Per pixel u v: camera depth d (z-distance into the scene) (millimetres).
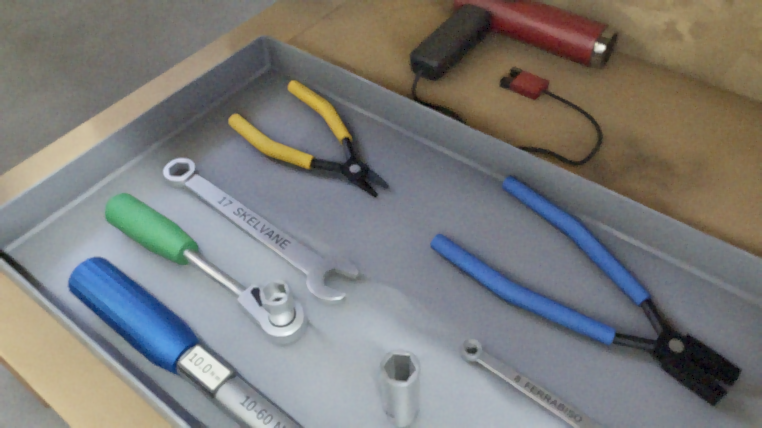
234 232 515
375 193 529
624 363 426
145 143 578
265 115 611
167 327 418
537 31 642
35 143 934
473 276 466
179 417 374
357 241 504
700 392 404
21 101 1002
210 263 475
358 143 580
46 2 1200
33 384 435
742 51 584
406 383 352
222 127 602
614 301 459
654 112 597
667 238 472
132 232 490
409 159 564
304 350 442
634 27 636
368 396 417
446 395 416
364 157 568
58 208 534
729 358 426
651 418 401
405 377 386
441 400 414
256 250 502
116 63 1061
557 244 495
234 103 625
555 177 505
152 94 643
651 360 427
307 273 476
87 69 1052
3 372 687
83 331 458
